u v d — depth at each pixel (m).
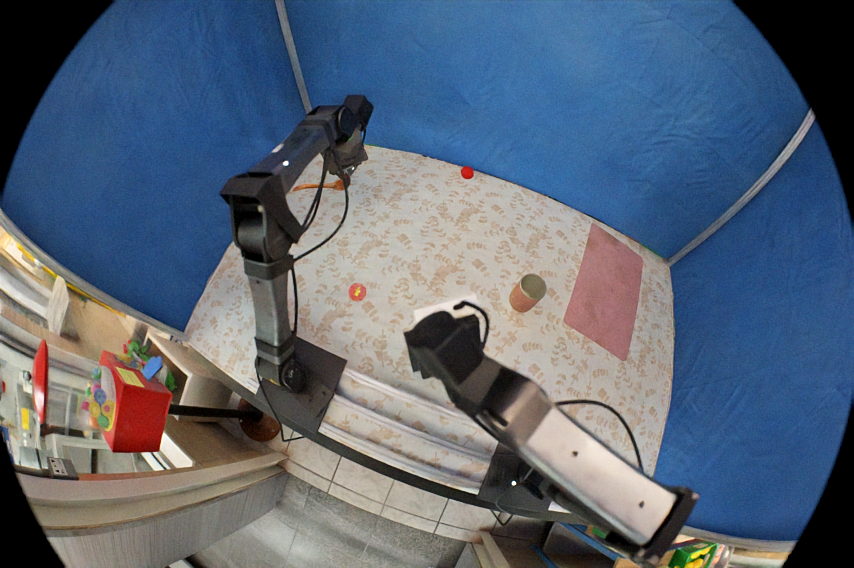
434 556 1.064
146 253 0.426
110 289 0.336
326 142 0.373
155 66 0.182
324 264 0.710
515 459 0.517
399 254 0.722
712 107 0.229
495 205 0.791
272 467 1.143
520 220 0.774
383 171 0.836
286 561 0.993
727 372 0.375
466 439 0.567
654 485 0.148
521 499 0.492
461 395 0.315
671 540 0.101
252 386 0.573
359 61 0.562
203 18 0.190
